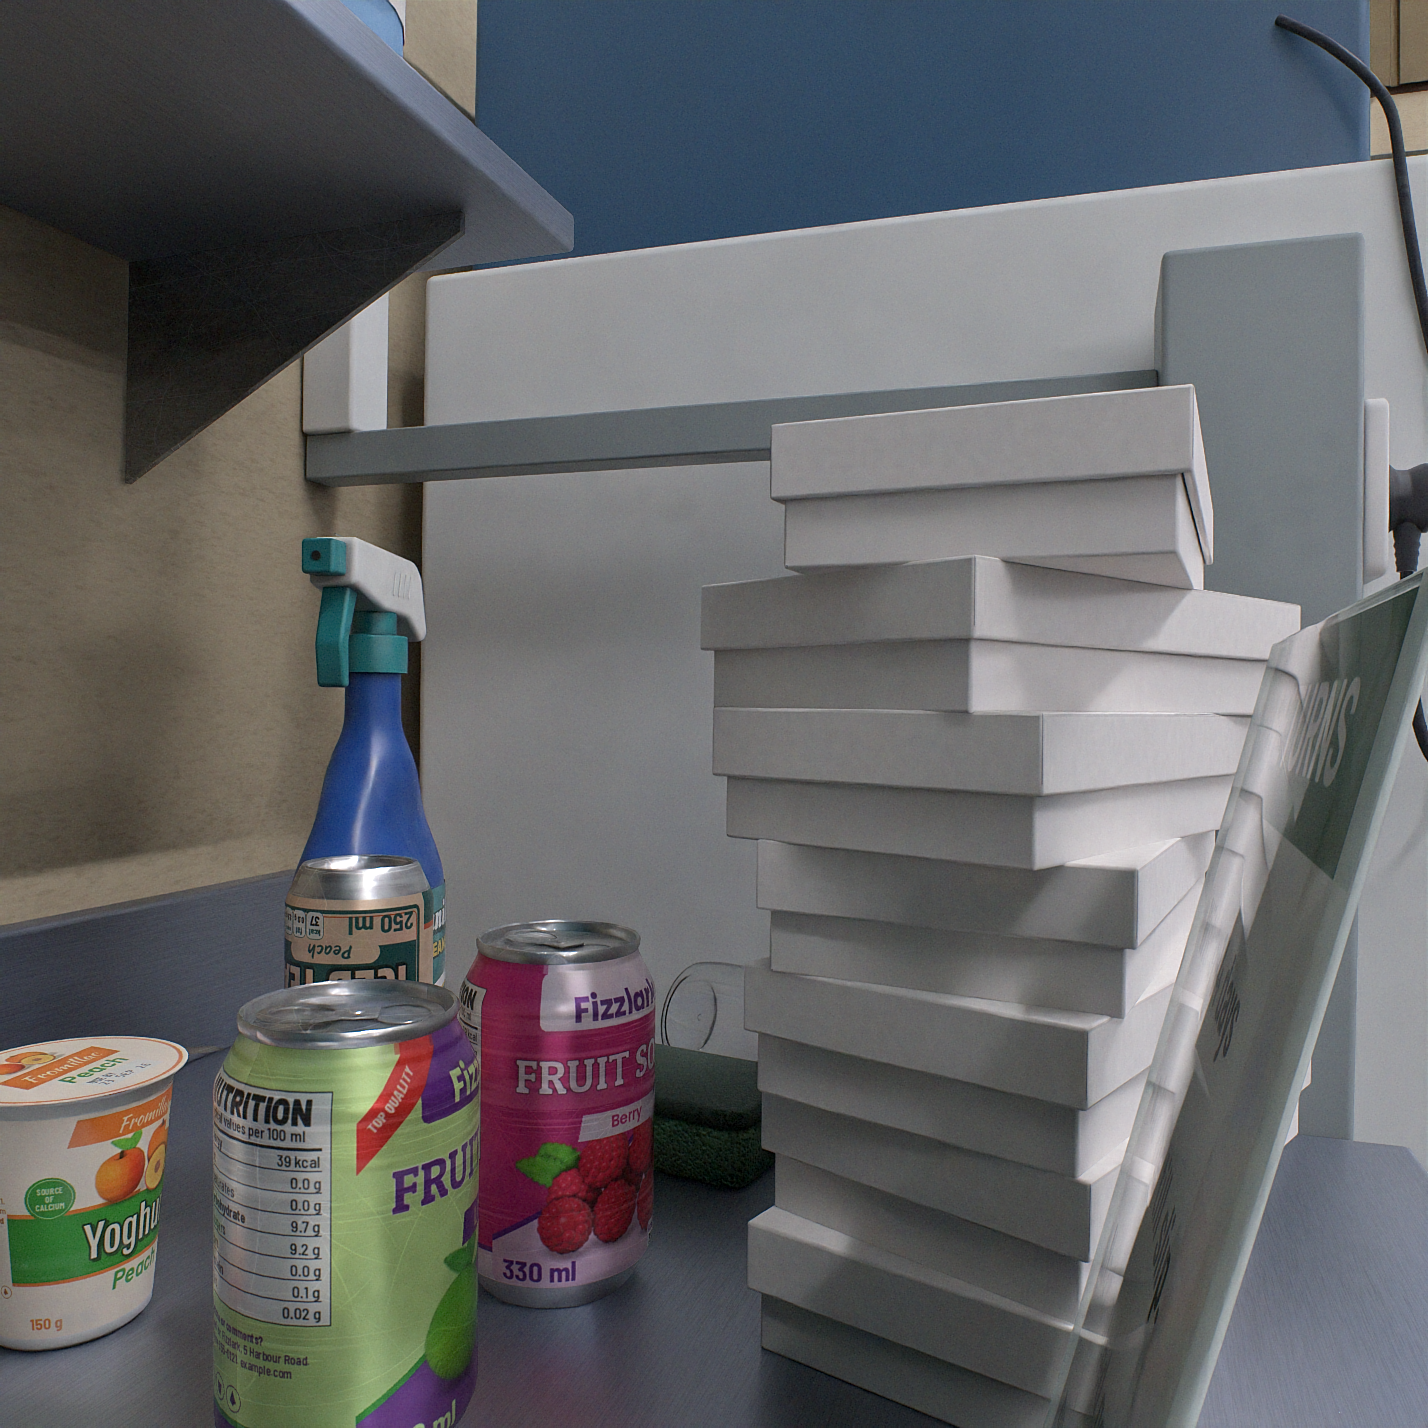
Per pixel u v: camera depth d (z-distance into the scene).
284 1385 0.263
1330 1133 0.529
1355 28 0.645
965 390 0.614
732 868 0.735
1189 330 0.550
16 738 0.554
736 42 0.766
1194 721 0.351
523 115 0.818
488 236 0.574
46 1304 0.329
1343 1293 0.374
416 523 0.879
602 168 0.798
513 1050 0.355
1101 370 0.662
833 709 0.314
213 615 0.678
